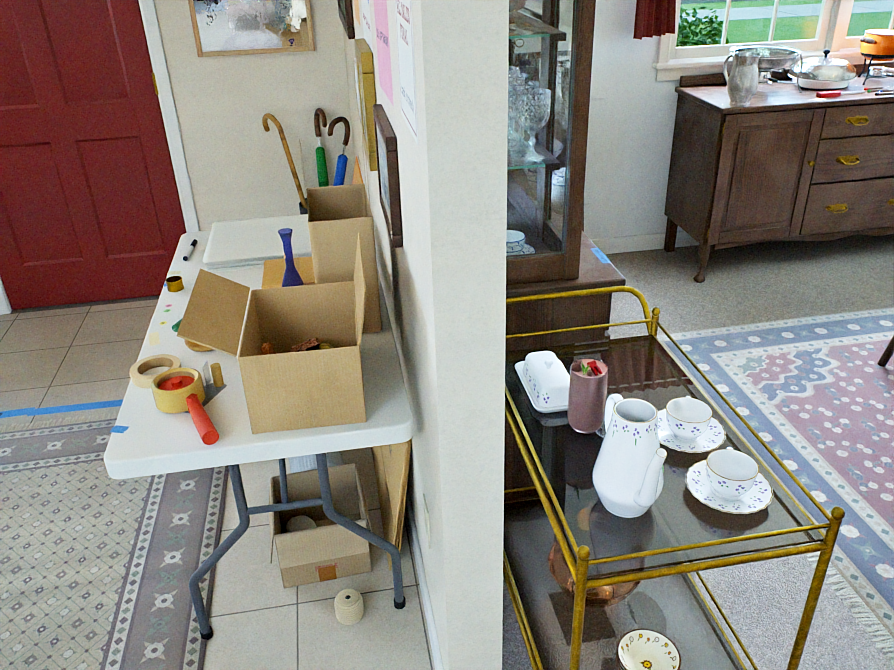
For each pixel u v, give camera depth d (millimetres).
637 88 3694
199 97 3366
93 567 2211
